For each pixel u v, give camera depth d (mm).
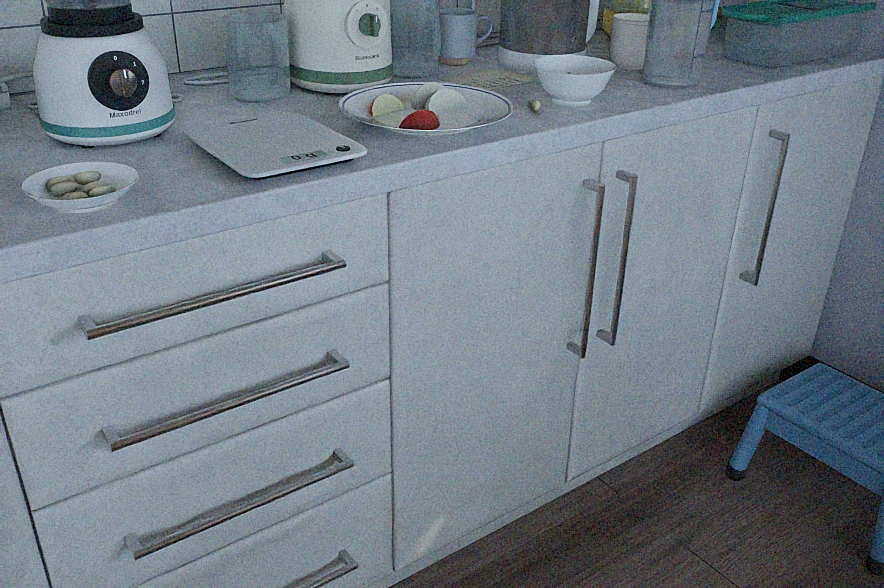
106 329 896
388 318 1190
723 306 1728
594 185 1298
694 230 1553
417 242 1161
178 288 971
